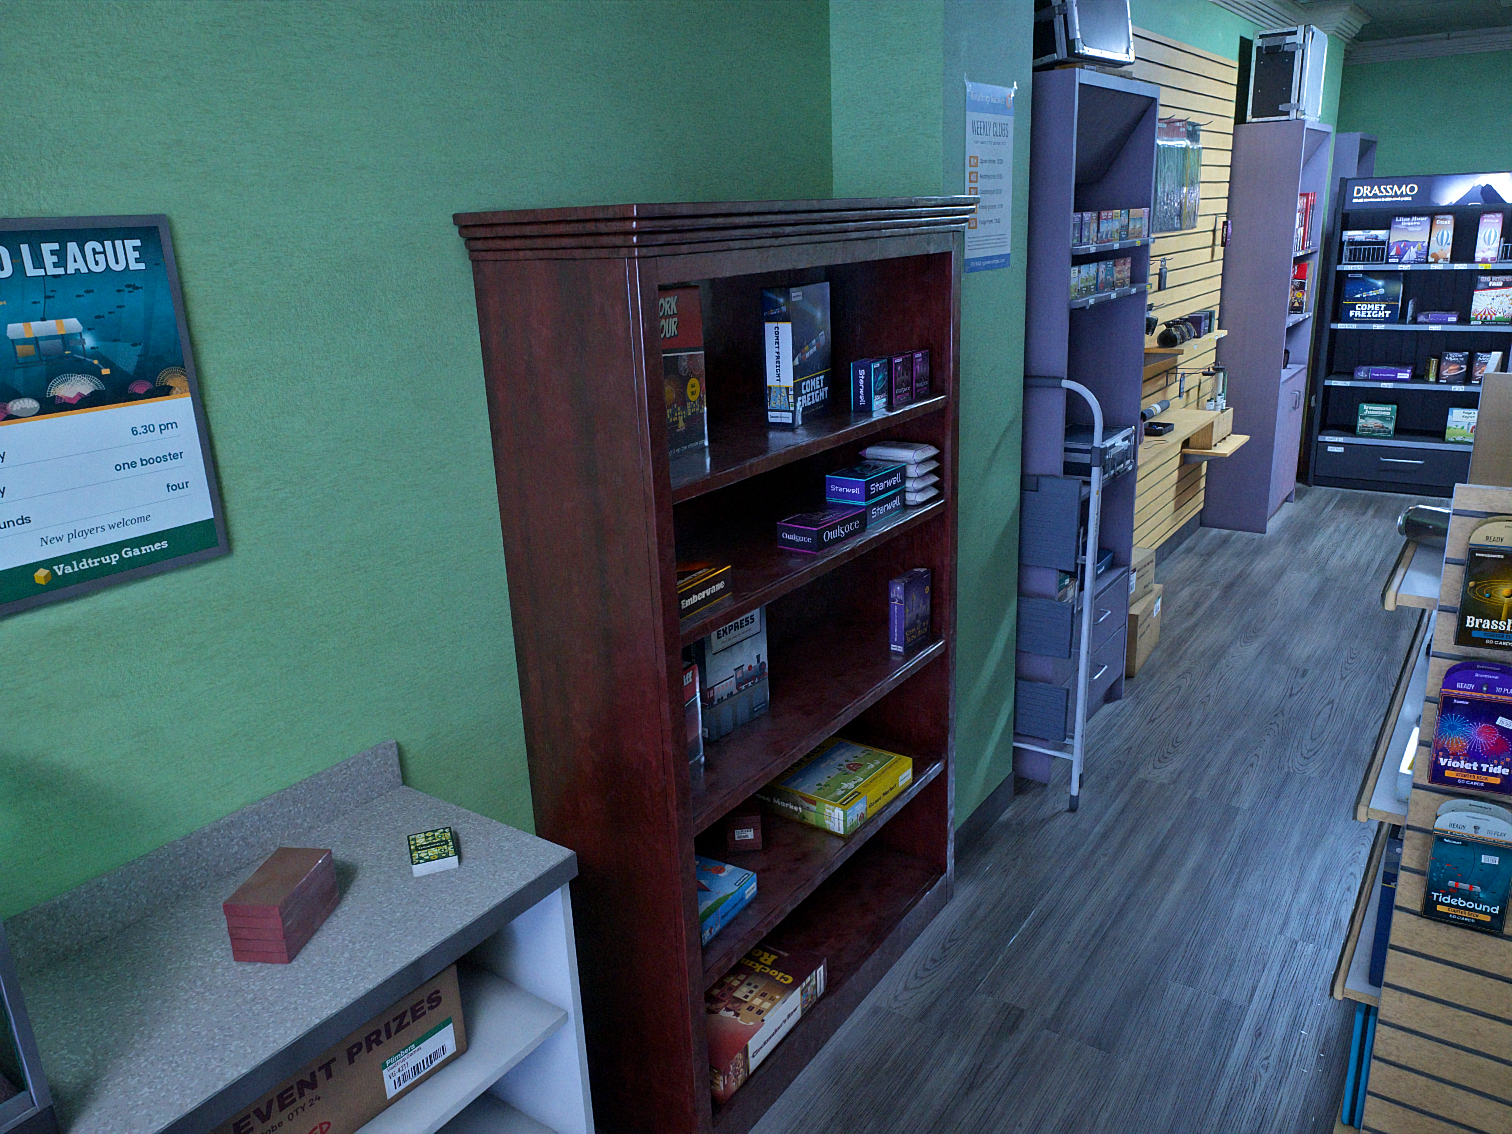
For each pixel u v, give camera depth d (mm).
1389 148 7896
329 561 1687
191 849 1545
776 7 2413
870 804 2558
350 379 1674
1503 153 7536
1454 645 1715
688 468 1920
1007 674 3296
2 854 1365
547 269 1734
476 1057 1619
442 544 1860
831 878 2927
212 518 1513
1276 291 5723
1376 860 2344
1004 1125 2245
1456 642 1629
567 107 1957
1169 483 5541
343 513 1696
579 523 1843
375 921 1475
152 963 1408
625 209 1578
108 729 1450
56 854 1417
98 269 1353
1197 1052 2414
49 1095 1113
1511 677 1625
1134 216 3499
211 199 1466
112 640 1438
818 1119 2279
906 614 2642
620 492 1771
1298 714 3956
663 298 1924
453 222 1784
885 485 2467
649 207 1590
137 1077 1217
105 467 1390
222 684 1571
